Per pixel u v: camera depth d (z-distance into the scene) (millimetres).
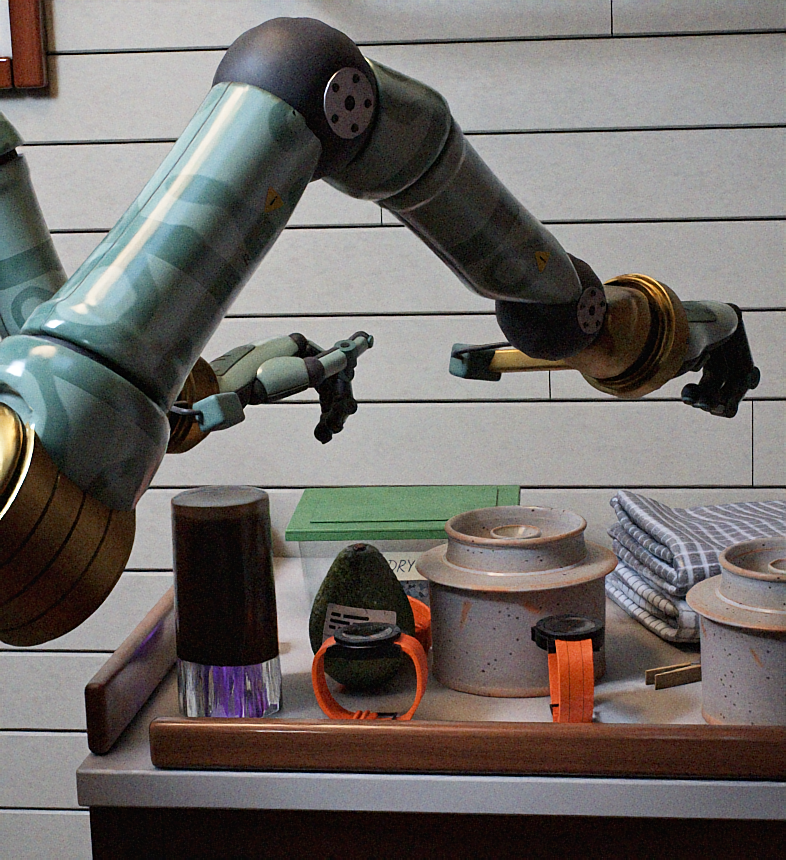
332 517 1624
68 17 1739
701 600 1372
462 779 1311
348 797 1323
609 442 1749
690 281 1713
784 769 1281
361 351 1398
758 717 1345
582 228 1716
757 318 1711
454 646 1456
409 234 1737
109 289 906
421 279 1743
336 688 1476
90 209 1770
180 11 1726
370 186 1009
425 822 1344
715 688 1368
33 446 866
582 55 1688
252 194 937
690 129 1696
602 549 1496
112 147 1756
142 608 1836
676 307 1172
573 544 1454
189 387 1314
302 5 1711
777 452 1731
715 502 1747
